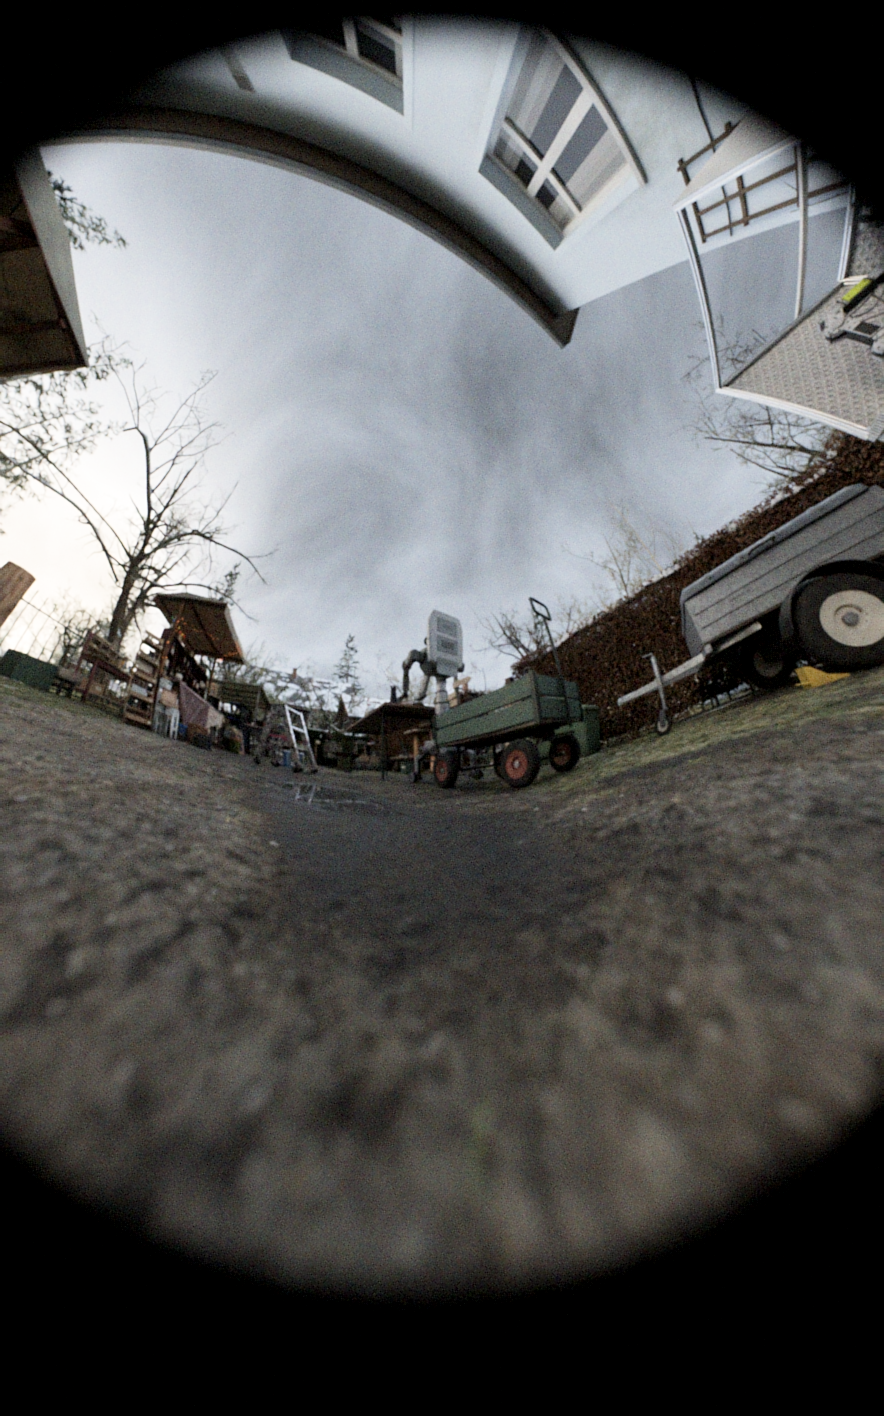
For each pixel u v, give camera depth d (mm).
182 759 663
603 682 2426
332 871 198
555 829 294
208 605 2609
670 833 96
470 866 227
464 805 746
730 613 411
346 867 220
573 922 62
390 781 2318
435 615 2478
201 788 376
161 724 1530
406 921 107
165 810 157
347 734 10661
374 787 1557
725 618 446
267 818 361
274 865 169
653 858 81
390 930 93
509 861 219
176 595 2185
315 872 184
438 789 1409
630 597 2017
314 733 9968
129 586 2312
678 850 66
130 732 650
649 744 889
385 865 243
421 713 2627
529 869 178
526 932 70
